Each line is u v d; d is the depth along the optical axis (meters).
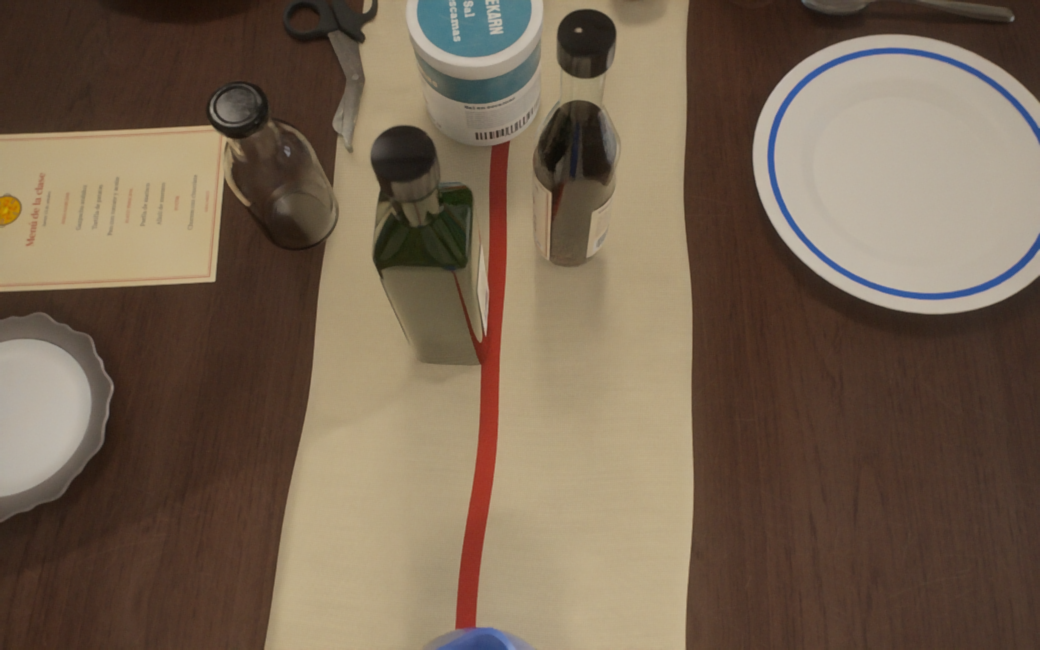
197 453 0.639
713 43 0.753
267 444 0.640
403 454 0.636
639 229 0.693
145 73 0.751
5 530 0.622
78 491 0.631
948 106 0.719
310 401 0.650
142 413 0.650
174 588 0.607
